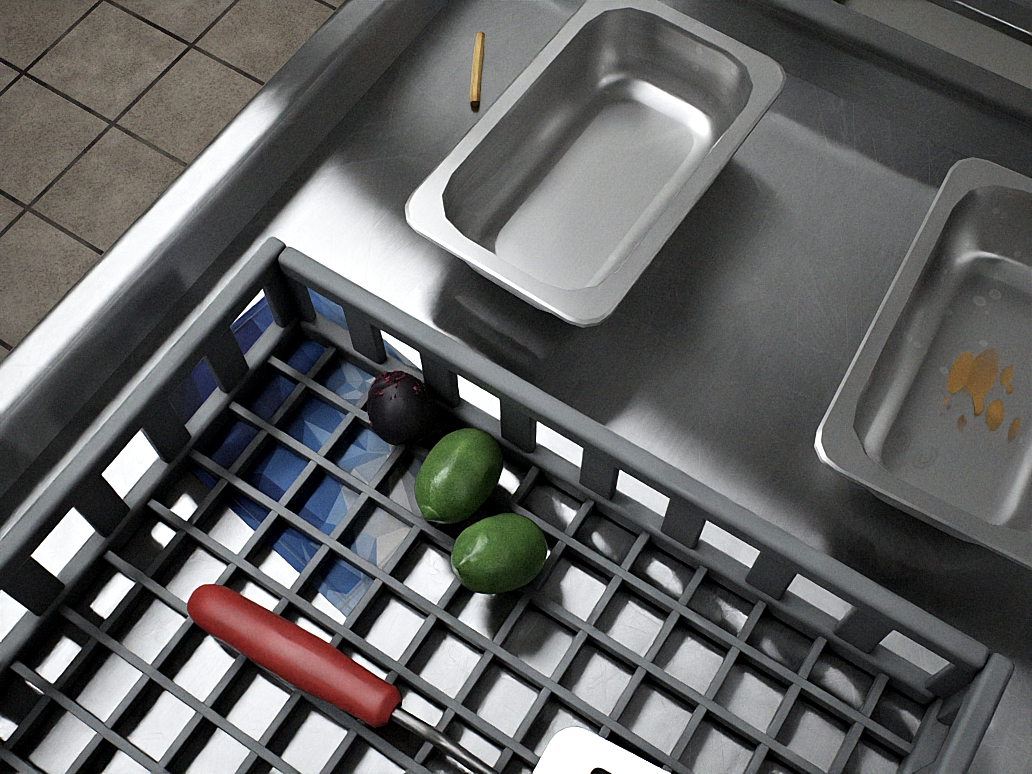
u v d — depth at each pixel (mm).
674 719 703
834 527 757
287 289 772
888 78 873
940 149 892
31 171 1953
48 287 1851
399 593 724
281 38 2081
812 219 863
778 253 850
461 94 917
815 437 785
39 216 1913
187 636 716
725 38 857
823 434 715
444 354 702
